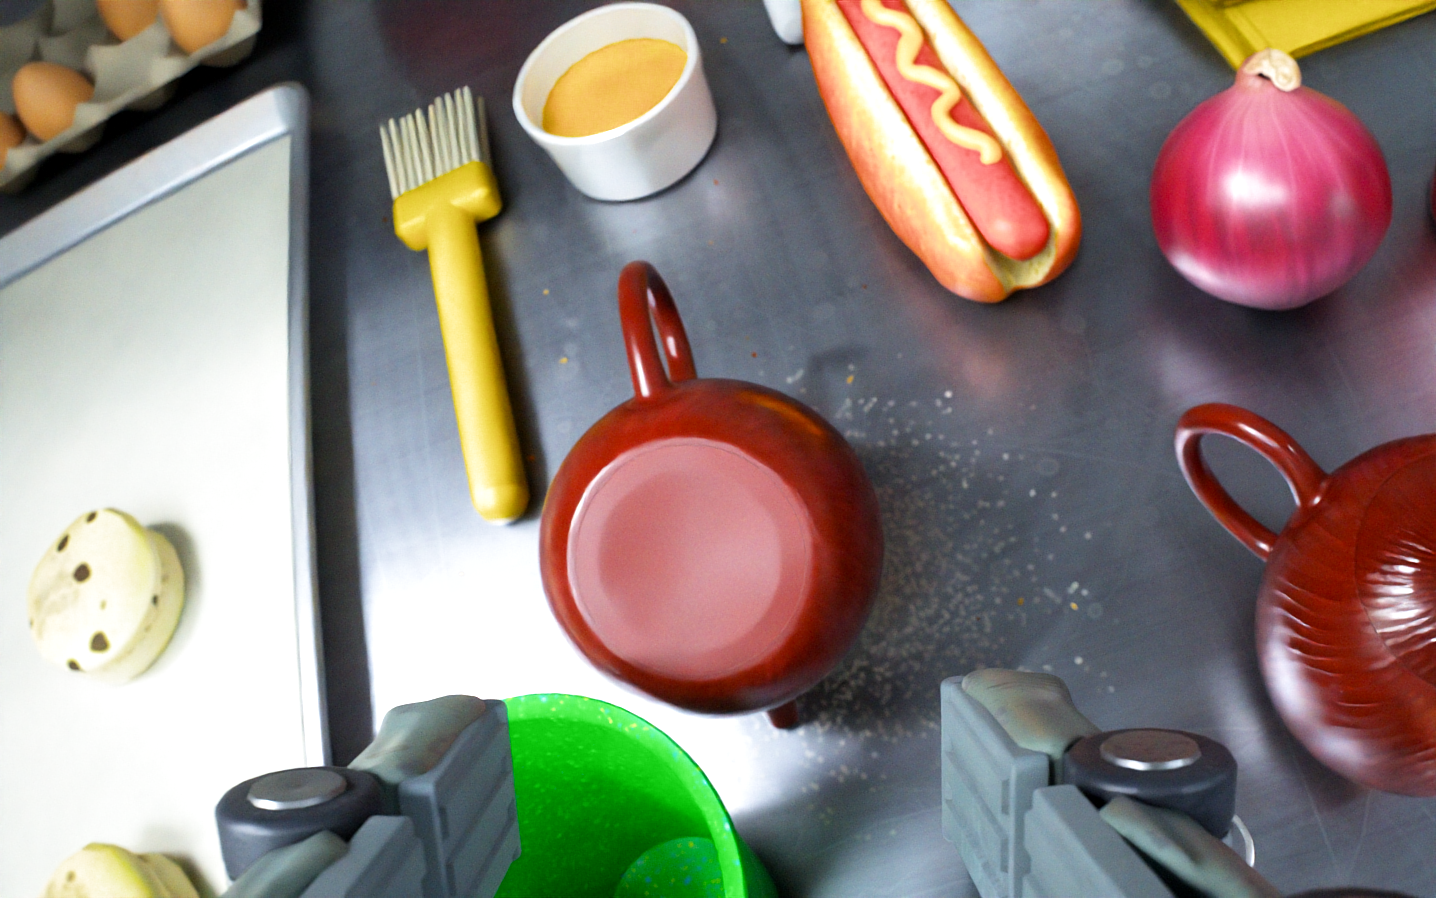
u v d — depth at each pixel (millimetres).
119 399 443
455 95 461
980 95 319
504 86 453
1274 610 226
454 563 356
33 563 419
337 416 400
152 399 436
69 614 359
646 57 398
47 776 369
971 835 106
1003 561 301
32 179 549
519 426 372
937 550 308
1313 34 334
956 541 308
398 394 395
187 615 379
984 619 296
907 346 340
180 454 416
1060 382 319
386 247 431
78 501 425
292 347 422
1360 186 253
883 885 273
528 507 357
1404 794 215
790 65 407
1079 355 320
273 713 350
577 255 397
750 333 359
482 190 404
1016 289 330
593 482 238
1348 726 206
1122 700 274
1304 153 254
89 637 355
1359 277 302
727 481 233
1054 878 76
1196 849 70
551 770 236
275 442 401
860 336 346
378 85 482
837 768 290
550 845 257
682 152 385
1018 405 320
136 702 370
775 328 357
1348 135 255
